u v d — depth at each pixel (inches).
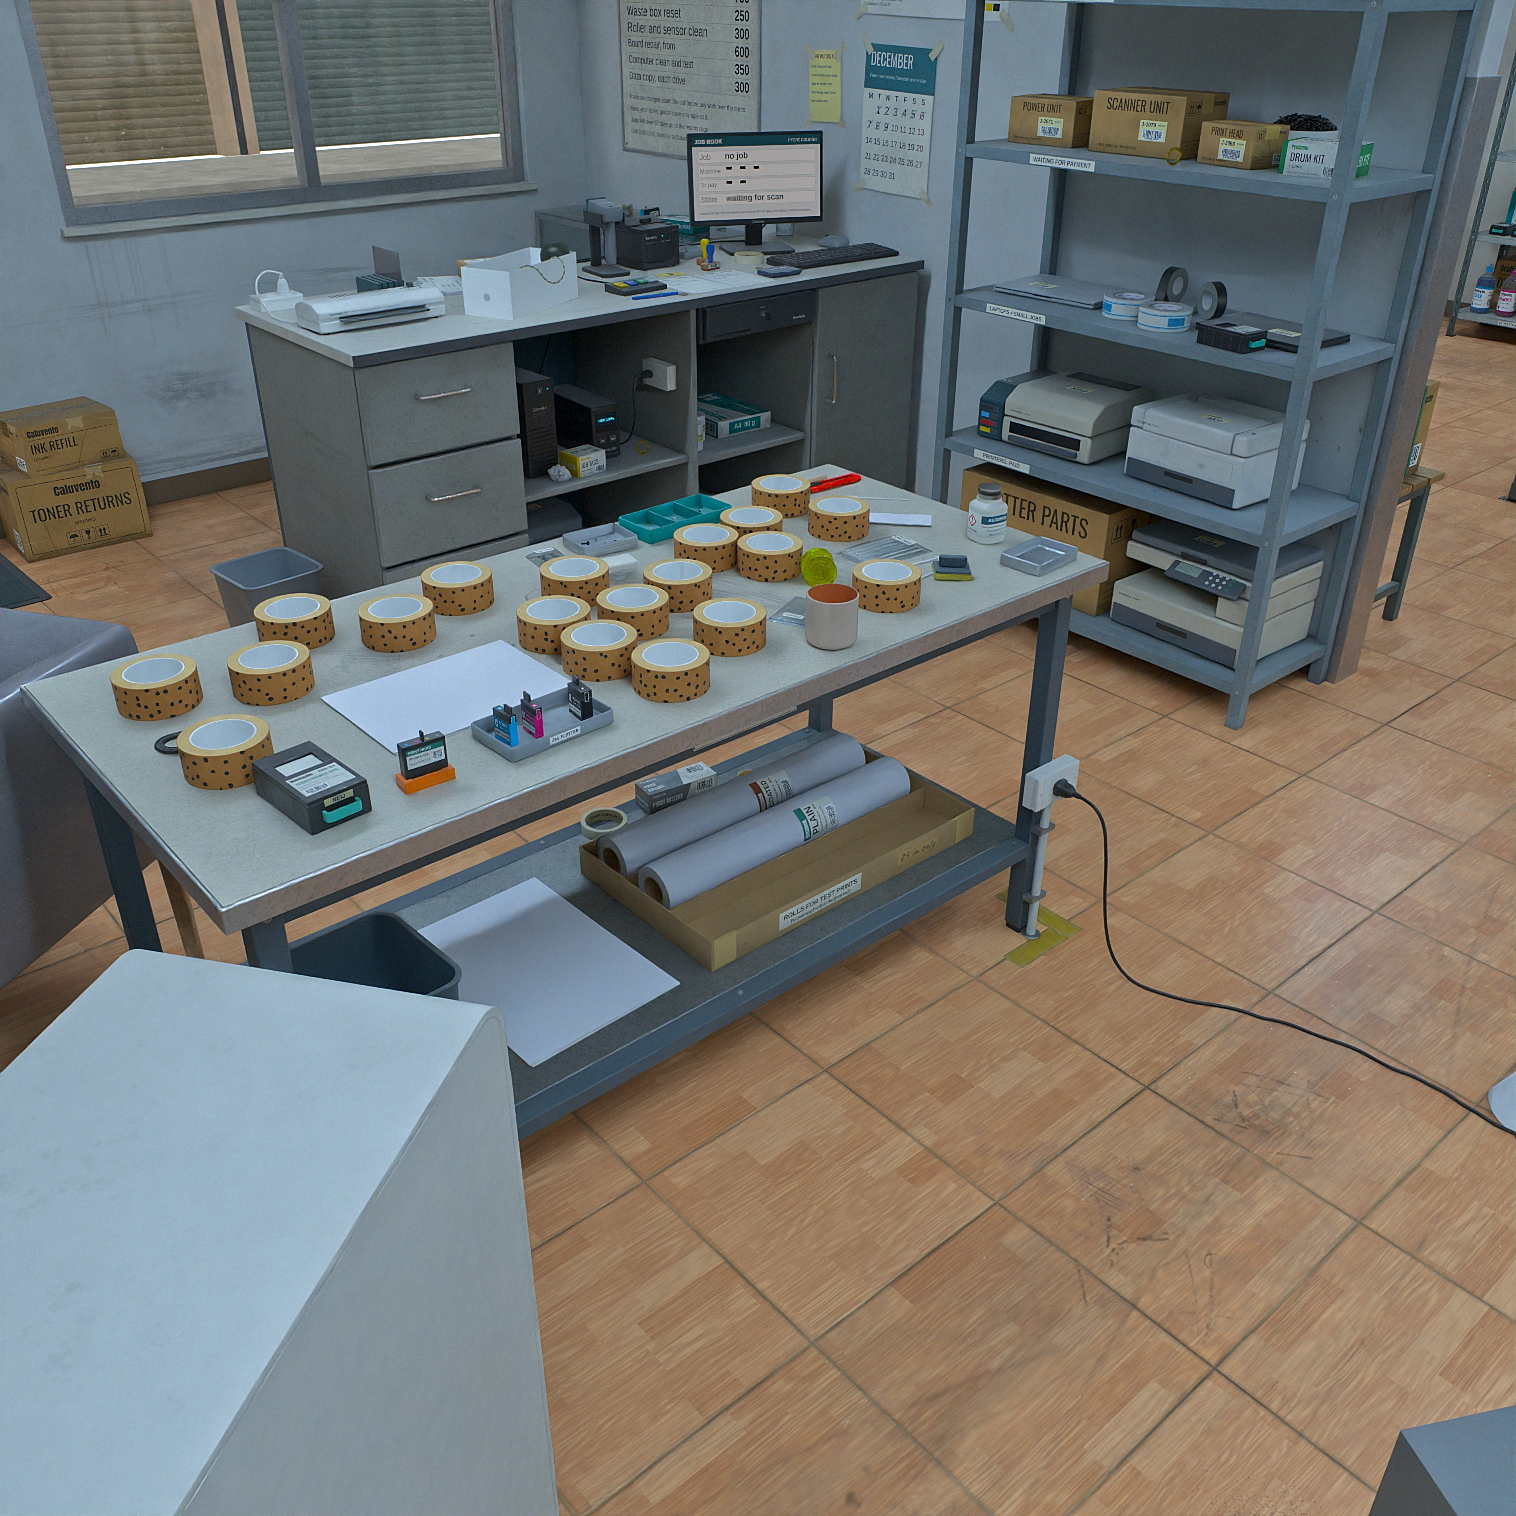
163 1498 34.02
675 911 95.94
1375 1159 90.51
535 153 214.50
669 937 95.80
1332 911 114.24
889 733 140.04
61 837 88.82
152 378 190.00
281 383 143.95
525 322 140.72
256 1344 37.81
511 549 148.82
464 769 70.80
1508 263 287.53
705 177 170.49
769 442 169.79
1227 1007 103.30
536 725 72.87
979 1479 71.19
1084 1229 85.31
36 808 86.38
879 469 182.24
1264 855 121.36
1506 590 173.51
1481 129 124.69
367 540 140.36
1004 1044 99.87
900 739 138.97
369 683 78.76
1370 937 111.22
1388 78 126.69
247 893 61.27
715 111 194.12
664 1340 78.21
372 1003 50.19
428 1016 49.60
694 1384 75.81
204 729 70.56
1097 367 160.45
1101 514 148.59
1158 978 106.51
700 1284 81.54
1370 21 109.80
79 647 89.73
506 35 205.56
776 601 89.71
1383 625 163.98
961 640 91.39
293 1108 45.58
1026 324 166.06
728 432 171.21
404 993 51.01
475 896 100.30
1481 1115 93.75
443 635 84.80
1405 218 129.51
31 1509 33.75
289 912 64.76
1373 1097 95.48
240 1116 45.25
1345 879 118.27
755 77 186.21
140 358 187.99
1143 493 142.11
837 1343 78.13
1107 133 136.21
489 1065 50.88
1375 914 113.93
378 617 82.20
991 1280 81.95
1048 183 157.44
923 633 85.77
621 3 201.62
